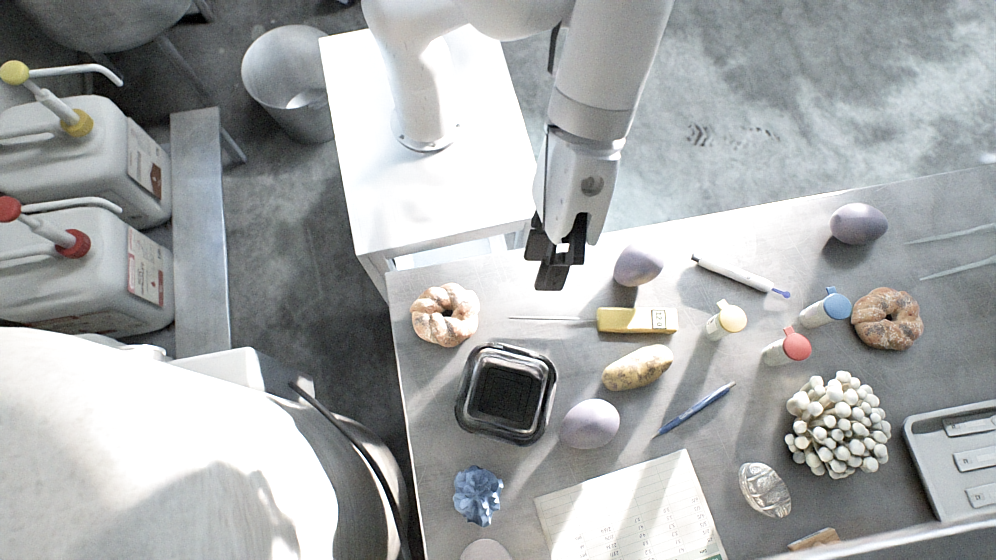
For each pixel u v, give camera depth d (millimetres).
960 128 1938
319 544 663
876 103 1969
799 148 1917
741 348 810
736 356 806
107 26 1507
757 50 2036
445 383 796
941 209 873
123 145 1477
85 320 1413
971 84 1990
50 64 1789
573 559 725
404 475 1609
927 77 1999
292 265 1797
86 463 433
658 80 1998
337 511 767
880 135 1931
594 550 728
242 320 1744
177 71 2016
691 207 1853
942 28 2061
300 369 1699
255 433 619
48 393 455
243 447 561
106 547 413
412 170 976
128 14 1504
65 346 500
